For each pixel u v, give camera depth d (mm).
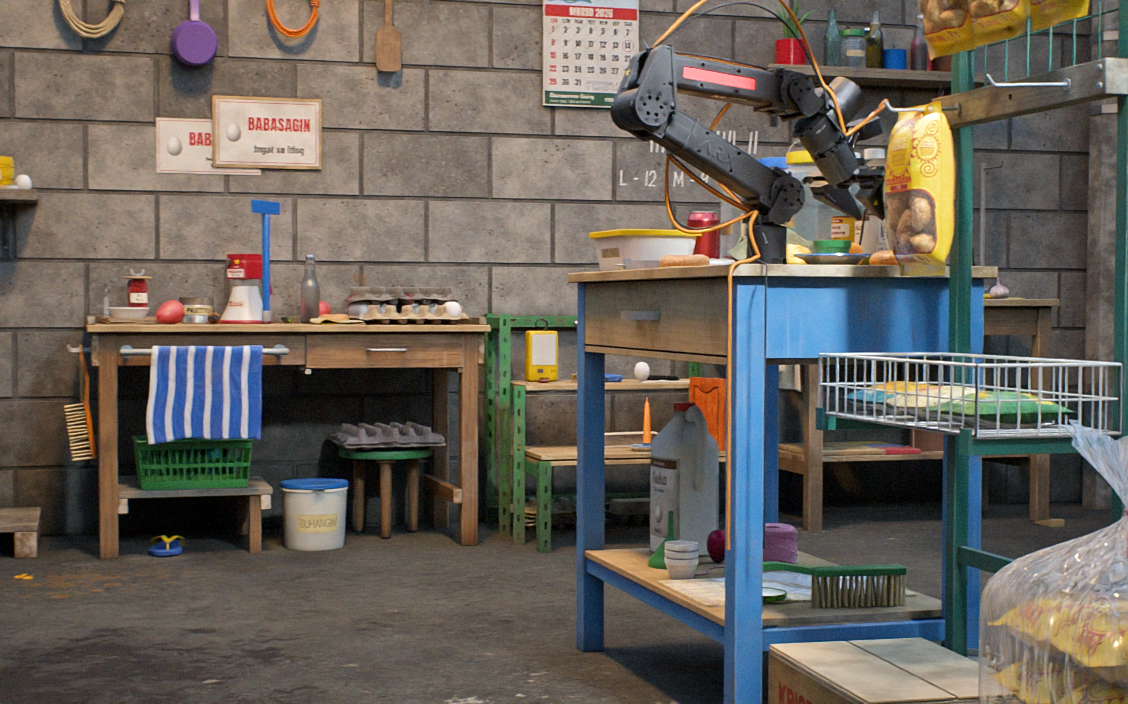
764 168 2543
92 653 3292
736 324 2523
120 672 3124
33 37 4863
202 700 2906
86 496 4951
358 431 4838
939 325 2619
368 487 5181
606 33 5323
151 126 4969
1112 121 5605
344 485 4710
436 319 4714
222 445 4595
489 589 4045
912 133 2363
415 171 5187
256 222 5058
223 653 3296
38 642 3396
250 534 4611
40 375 4903
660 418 5436
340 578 4199
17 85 4856
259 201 4683
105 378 4480
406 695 2948
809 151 2608
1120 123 2094
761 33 5484
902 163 2381
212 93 5009
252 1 5031
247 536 4948
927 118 2350
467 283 5244
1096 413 5659
